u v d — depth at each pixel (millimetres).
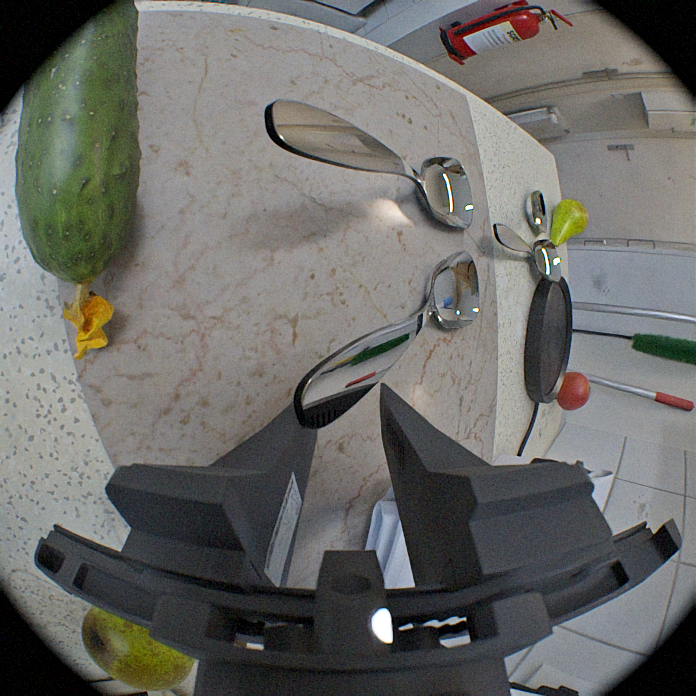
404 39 865
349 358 105
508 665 180
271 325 148
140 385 112
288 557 83
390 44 905
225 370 136
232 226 128
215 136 113
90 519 97
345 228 166
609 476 213
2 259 64
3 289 67
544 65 980
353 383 107
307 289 157
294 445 88
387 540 174
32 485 78
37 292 79
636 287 932
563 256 447
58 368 88
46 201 50
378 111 168
